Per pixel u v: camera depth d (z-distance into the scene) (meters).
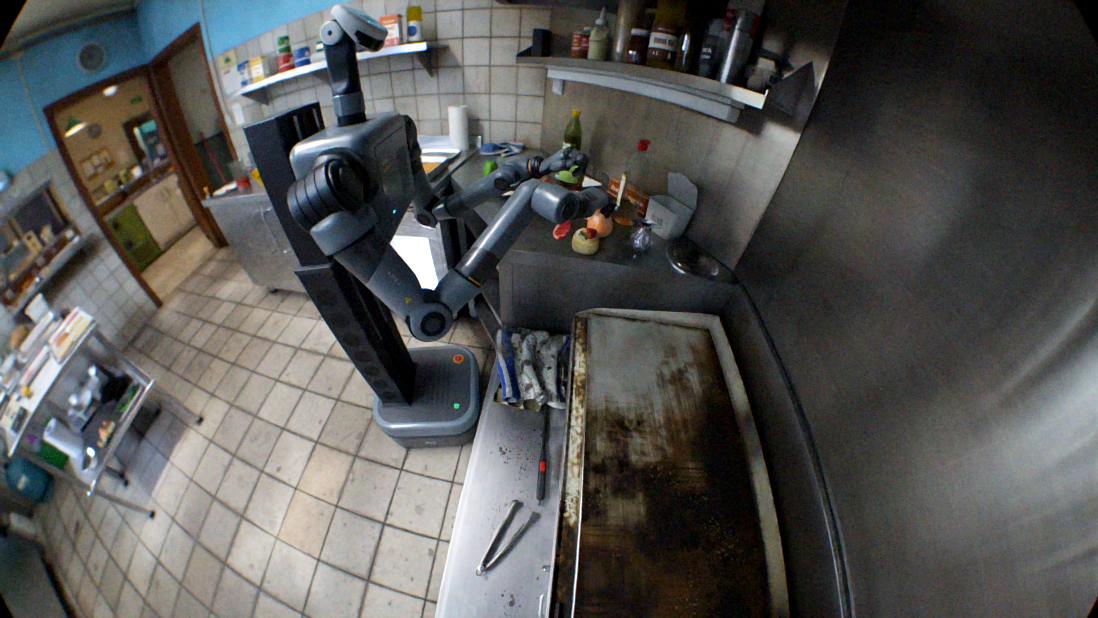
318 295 0.630
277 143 0.369
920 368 0.235
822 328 0.450
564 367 0.905
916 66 0.169
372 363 0.865
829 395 0.408
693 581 0.388
